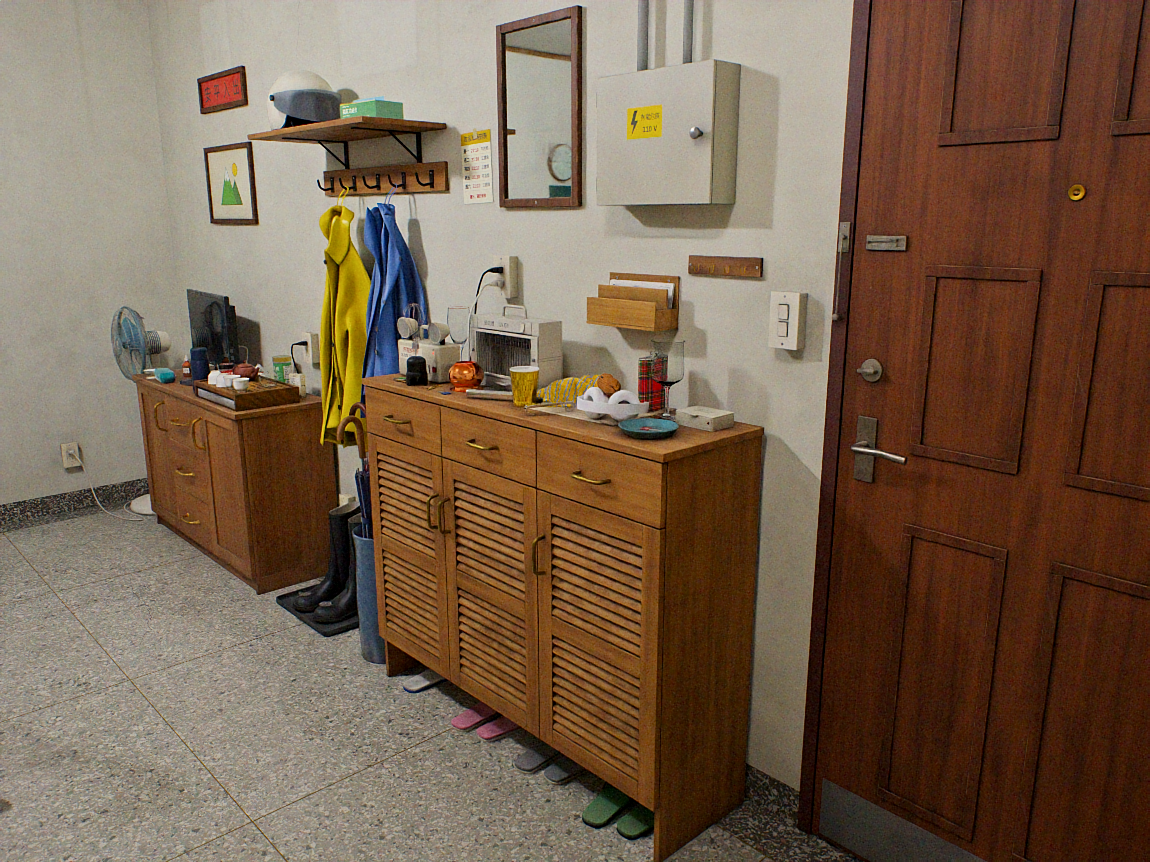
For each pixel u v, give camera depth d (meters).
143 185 4.513
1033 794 1.724
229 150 3.928
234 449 3.397
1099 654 1.592
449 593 2.489
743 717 2.194
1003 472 1.665
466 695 2.778
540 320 2.373
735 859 2.066
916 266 1.724
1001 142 1.573
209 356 4.104
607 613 2.014
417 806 2.253
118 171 4.423
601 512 1.963
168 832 2.157
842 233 1.820
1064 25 1.466
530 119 2.452
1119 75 1.421
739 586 2.079
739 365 2.078
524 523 2.178
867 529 1.897
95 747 2.504
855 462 1.887
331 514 3.386
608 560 1.981
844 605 1.971
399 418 2.534
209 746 2.509
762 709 2.198
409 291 3.018
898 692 1.907
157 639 3.149
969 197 1.629
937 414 1.741
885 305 1.784
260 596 3.509
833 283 1.863
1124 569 1.539
